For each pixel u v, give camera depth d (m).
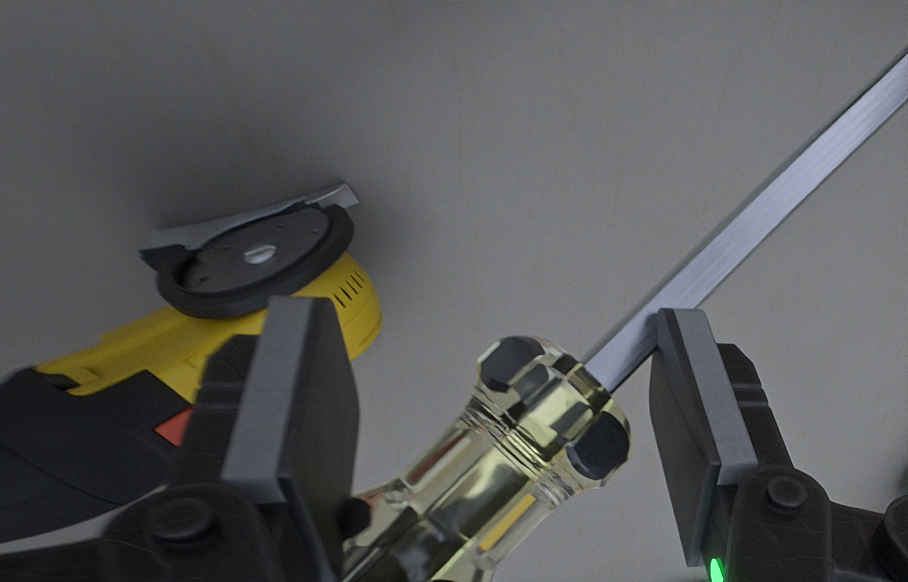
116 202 0.290
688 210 0.353
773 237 0.377
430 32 0.270
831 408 0.488
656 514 0.520
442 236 0.328
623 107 0.308
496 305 0.363
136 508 0.066
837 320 0.432
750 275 0.391
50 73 0.268
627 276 0.371
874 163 0.361
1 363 0.328
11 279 0.306
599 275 0.366
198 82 0.270
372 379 0.374
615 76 0.297
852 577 0.087
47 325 0.318
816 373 0.459
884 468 0.555
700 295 0.113
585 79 0.295
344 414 0.099
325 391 0.089
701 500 0.093
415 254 0.331
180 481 0.075
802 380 0.461
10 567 0.066
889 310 0.437
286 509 0.076
